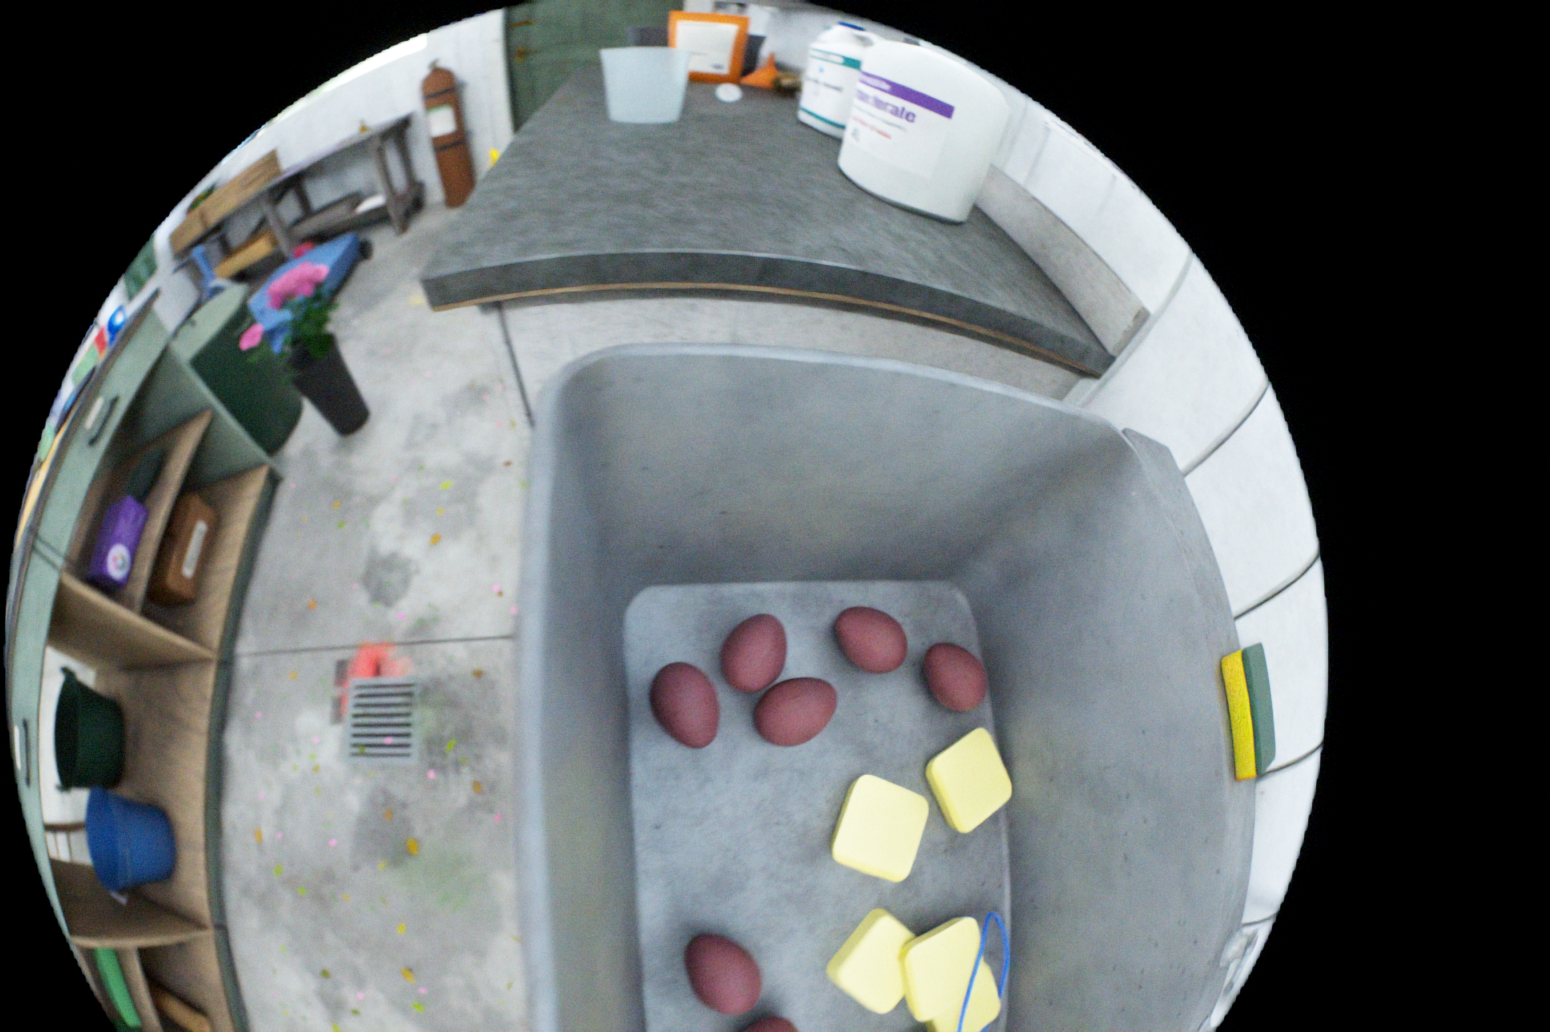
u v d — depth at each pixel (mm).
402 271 1598
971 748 420
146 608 989
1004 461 301
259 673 1061
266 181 1034
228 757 989
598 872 247
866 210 309
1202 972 130
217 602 1003
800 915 393
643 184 300
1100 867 284
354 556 1166
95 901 473
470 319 1459
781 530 394
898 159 265
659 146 344
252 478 1123
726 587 479
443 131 1283
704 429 283
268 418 1160
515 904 946
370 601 1130
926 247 294
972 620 478
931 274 276
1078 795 323
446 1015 856
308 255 1472
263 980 820
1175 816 213
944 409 259
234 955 827
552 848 167
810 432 287
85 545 720
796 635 469
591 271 273
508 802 1009
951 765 414
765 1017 365
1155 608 245
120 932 438
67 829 640
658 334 354
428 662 1091
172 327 1362
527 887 154
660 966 378
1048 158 202
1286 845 95
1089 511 303
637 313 331
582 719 243
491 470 1251
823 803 423
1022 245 332
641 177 307
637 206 283
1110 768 289
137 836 650
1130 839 256
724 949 346
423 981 877
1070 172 186
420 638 1107
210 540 1051
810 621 473
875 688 456
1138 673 264
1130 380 278
